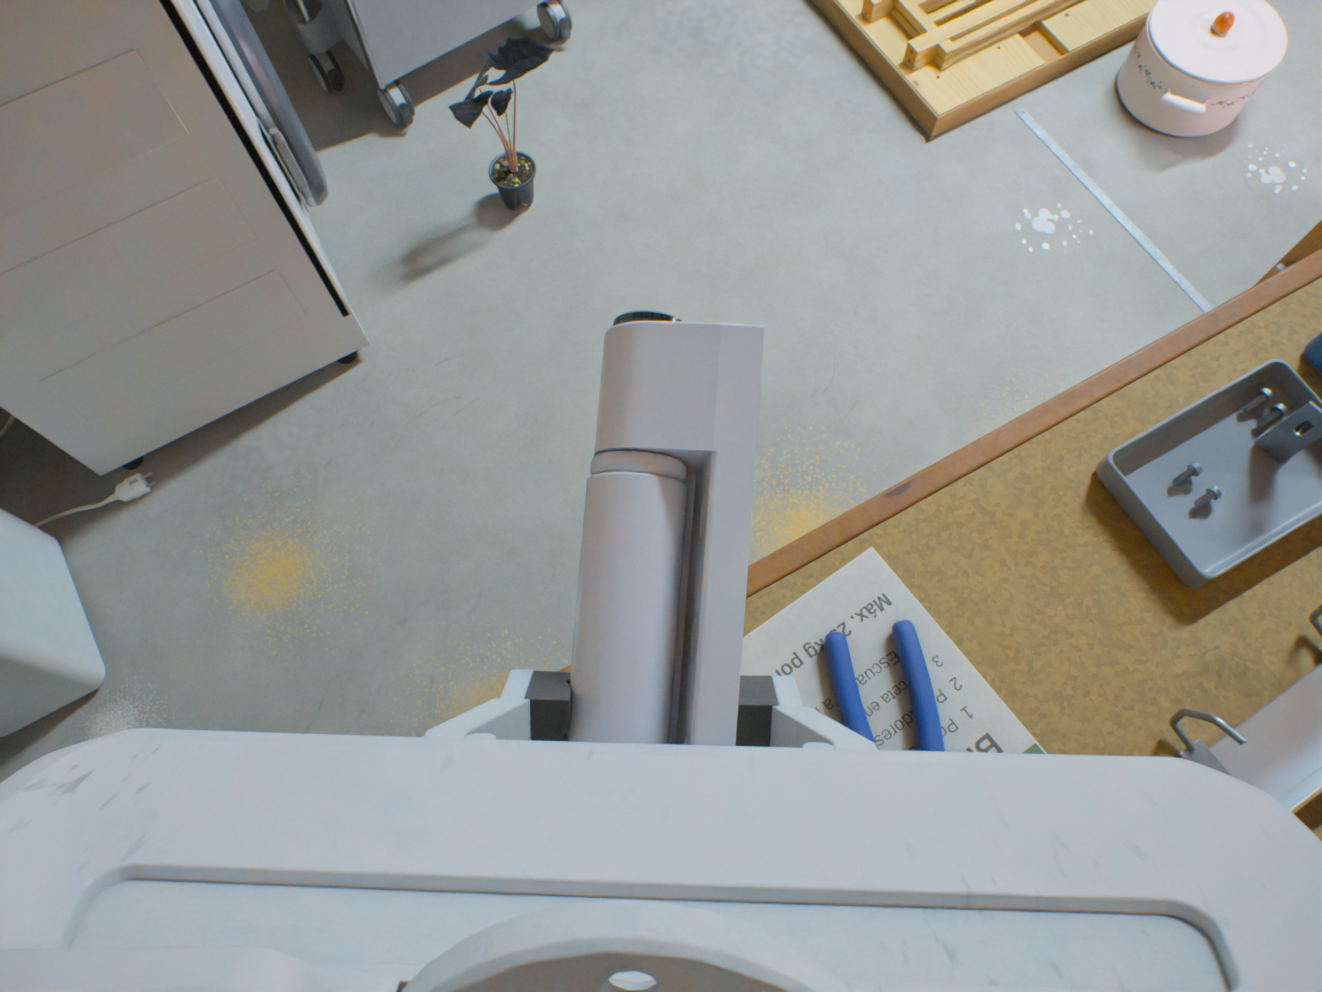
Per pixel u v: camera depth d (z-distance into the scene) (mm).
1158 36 1606
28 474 1565
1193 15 1621
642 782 137
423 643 1443
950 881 116
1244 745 491
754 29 1826
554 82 1800
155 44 977
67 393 1330
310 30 1678
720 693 180
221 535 1515
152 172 1102
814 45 1807
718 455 183
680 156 1730
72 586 1469
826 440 1530
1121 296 1598
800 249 1653
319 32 1690
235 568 1495
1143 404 562
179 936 109
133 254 1185
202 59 1016
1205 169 1678
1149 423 558
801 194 1692
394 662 1435
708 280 1639
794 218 1675
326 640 1450
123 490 1515
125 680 1441
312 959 102
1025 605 524
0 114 957
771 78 1784
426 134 1770
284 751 145
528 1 1728
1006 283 1615
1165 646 514
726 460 183
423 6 1610
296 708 1417
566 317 1625
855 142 1726
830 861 119
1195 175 1675
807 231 1665
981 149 1711
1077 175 1682
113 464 1513
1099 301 1597
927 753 147
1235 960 102
